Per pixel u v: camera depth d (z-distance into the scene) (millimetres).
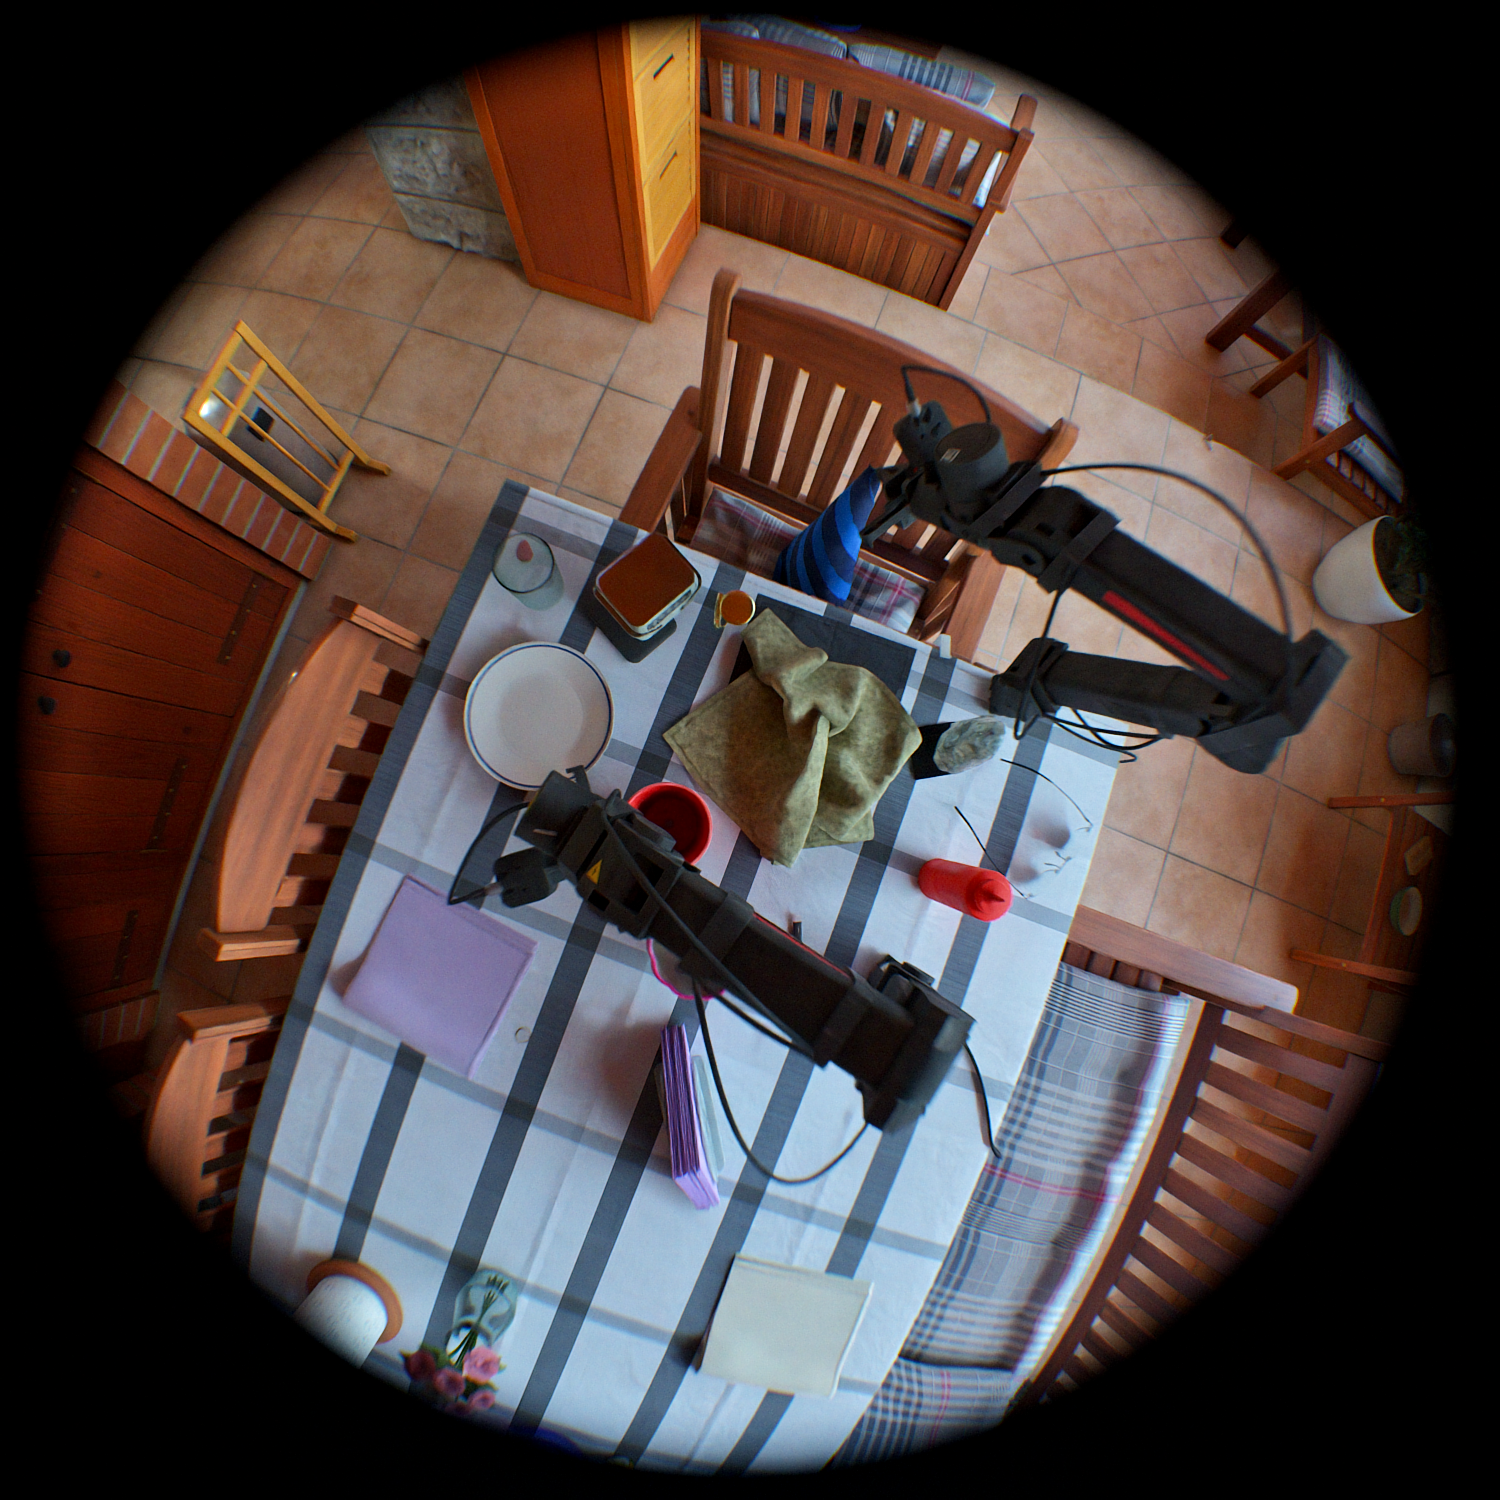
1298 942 1641
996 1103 803
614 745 827
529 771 808
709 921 422
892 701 839
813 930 816
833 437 953
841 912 820
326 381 1665
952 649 1011
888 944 818
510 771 805
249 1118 1466
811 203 1691
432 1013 775
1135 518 1736
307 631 1596
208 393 1058
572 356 1702
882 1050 389
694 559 855
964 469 532
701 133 1621
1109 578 505
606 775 822
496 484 1656
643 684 836
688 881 438
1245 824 1666
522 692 821
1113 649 1693
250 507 1293
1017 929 827
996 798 843
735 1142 785
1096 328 2113
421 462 1653
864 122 1502
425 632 1610
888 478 663
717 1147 779
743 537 1158
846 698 817
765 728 831
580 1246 762
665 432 1024
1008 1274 1060
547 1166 771
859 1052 391
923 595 1200
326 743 771
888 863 828
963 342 1764
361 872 795
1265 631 461
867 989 400
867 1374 757
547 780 501
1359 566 1514
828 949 814
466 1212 759
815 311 782
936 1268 777
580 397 1691
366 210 1728
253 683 1535
